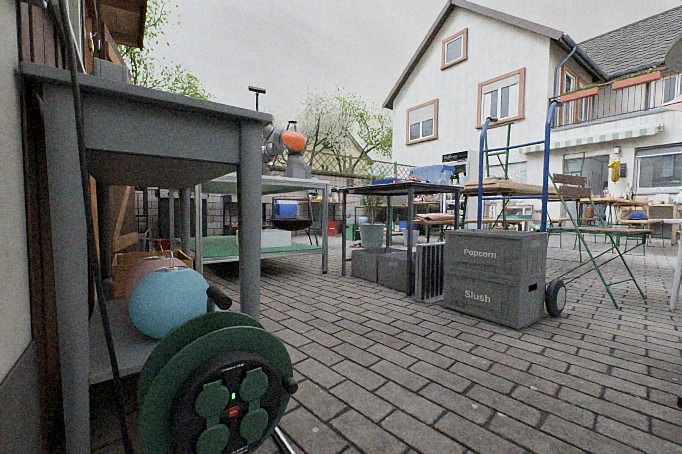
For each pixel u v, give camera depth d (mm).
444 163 5992
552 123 8844
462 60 10560
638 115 7016
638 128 6844
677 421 778
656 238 6715
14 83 504
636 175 7140
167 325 748
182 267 877
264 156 3329
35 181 580
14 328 471
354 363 1059
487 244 1471
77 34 1239
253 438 560
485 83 9880
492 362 1078
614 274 2667
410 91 12561
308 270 2714
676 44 885
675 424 769
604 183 10958
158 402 506
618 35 13115
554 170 8416
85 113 584
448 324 1437
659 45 10302
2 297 430
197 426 507
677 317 1564
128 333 821
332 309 1640
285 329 1358
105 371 628
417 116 12225
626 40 12221
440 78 11360
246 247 774
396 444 691
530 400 859
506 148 1694
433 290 1839
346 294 1940
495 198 1746
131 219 2997
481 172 1796
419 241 5518
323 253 2572
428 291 1809
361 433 725
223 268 2773
